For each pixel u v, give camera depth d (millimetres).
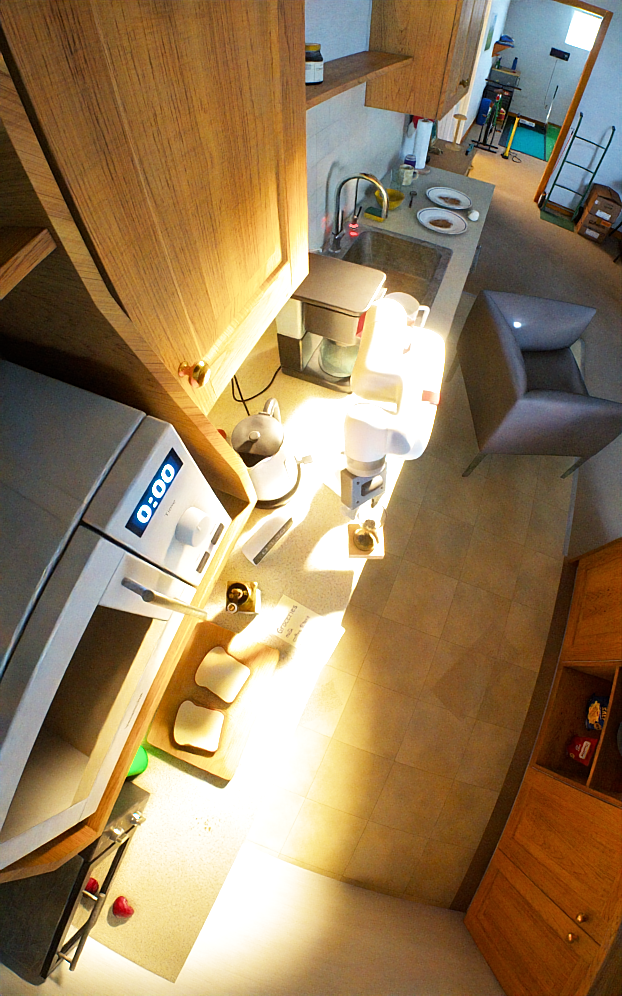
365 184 1590
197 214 330
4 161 152
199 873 648
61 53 126
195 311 414
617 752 1073
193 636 855
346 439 652
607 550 1552
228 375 546
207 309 430
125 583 327
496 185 3568
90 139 184
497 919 958
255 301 529
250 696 807
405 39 865
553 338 1732
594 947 559
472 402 1836
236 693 797
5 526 279
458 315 2569
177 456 350
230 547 573
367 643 1726
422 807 1428
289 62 307
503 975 729
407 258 1573
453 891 1253
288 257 562
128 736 452
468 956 877
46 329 337
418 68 951
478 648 1717
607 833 809
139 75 184
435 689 1644
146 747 763
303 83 352
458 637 1739
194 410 404
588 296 2794
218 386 531
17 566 266
